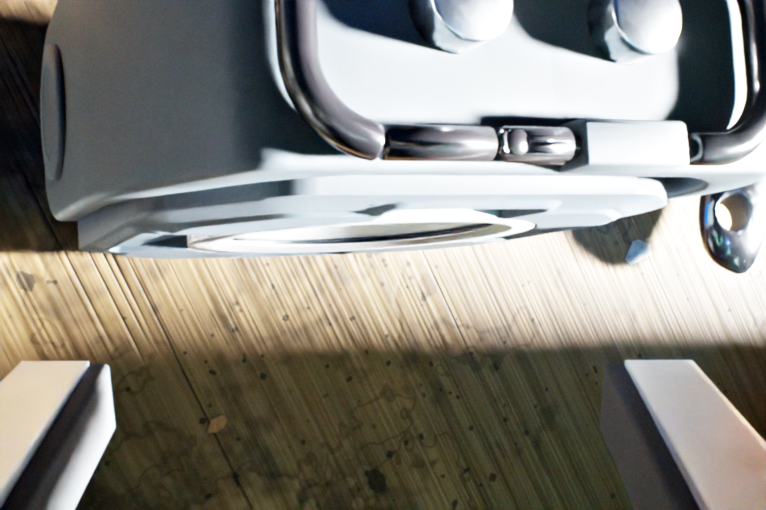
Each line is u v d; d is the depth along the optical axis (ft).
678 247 0.939
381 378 0.807
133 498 0.722
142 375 0.732
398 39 0.411
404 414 0.813
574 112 0.446
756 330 0.968
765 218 0.901
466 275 0.846
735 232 0.885
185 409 0.743
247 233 0.540
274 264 0.779
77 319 0.717
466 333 0.842
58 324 0.712
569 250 0.890
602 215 0.565
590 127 0.425
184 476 0.738
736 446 0.263
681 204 0.944
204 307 0.754
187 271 0.752
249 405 0.762
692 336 0.937
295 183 0.442
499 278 0.859
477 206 0.494
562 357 0.878
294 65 0.371
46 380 0.303
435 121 0.415
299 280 0.786
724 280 0.958
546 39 0.443
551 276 0.880
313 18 0.375
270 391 0.770
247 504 0.755
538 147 0.413
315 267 0.793
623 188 0.518
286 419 0.773
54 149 0.529
